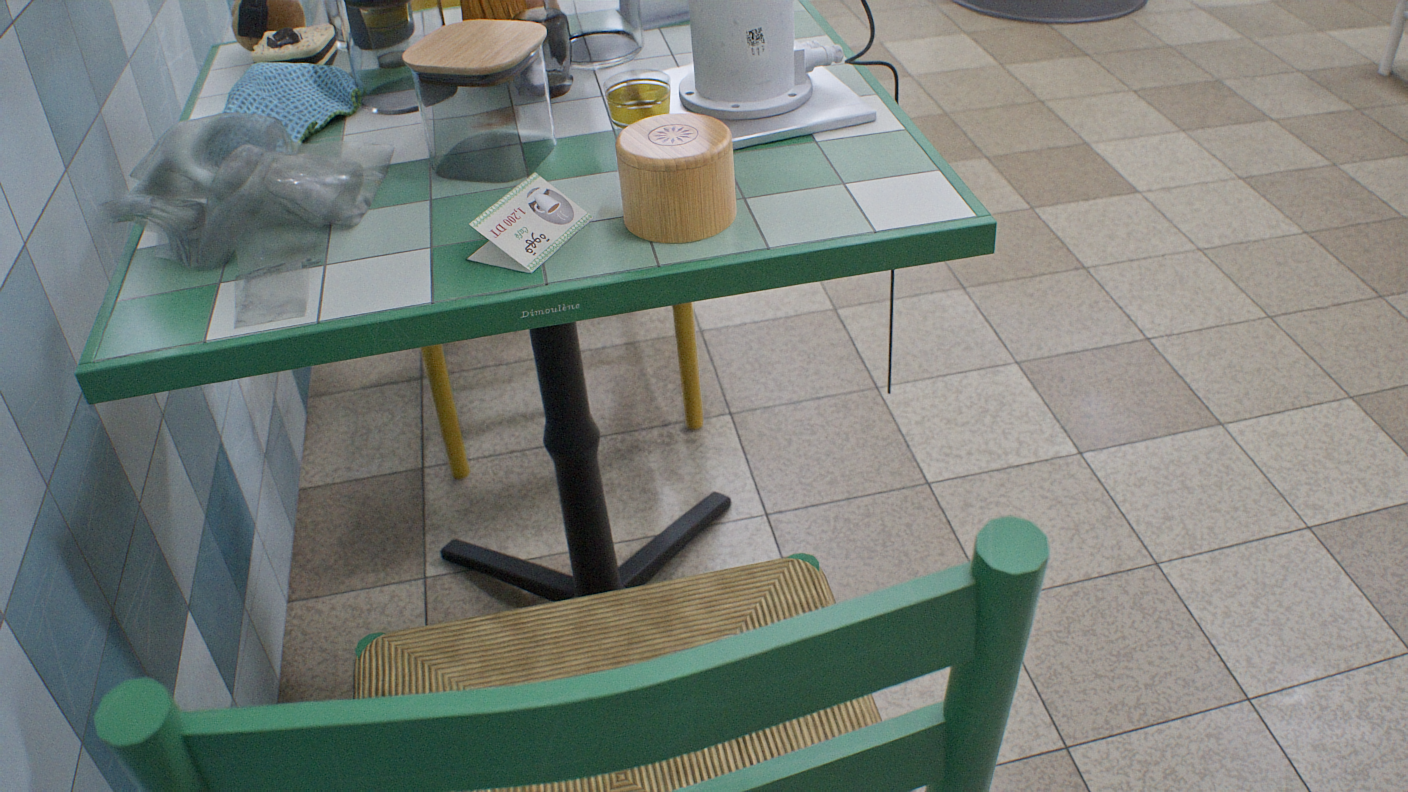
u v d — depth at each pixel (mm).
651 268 891
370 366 2116
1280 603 1549
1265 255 2258
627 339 2139
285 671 1552
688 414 1907
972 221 922
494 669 964
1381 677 1435
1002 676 513
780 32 1049
